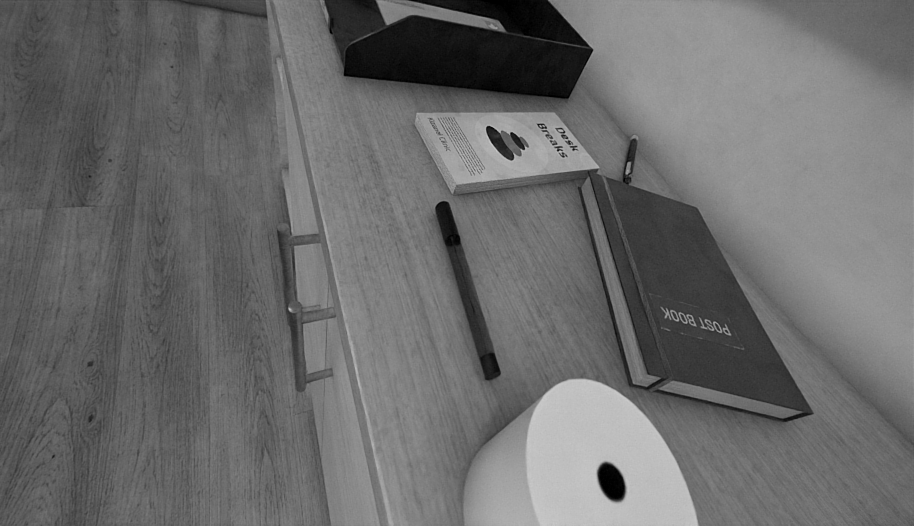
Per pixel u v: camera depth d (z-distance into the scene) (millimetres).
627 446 156
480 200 346
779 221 399
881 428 335
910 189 327
